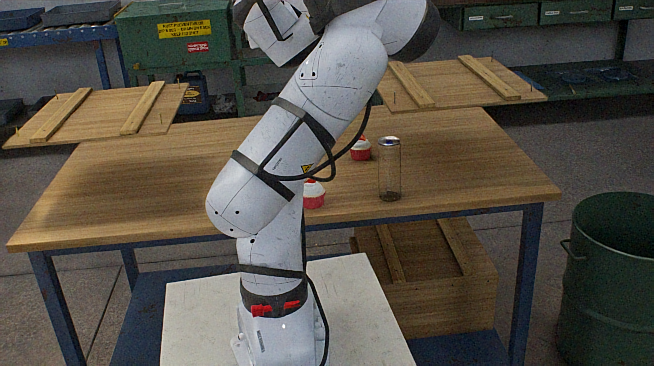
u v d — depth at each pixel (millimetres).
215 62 3477
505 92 1489
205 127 2067
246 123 2077
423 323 1883
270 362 977
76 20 3472
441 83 1621
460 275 1820
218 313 1187
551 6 3397
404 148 1804
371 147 1744
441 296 1842
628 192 1924
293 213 998
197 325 1157
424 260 1904
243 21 1179
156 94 1650
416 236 2035
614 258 1642
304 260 1072
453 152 1757
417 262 1896
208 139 1965
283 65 1214
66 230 1476
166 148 1917
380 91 1589
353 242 2106
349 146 896
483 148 1770
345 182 1623
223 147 1896
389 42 855
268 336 992
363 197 1540
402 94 1557
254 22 1173
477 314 1887
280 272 979
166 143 1956
